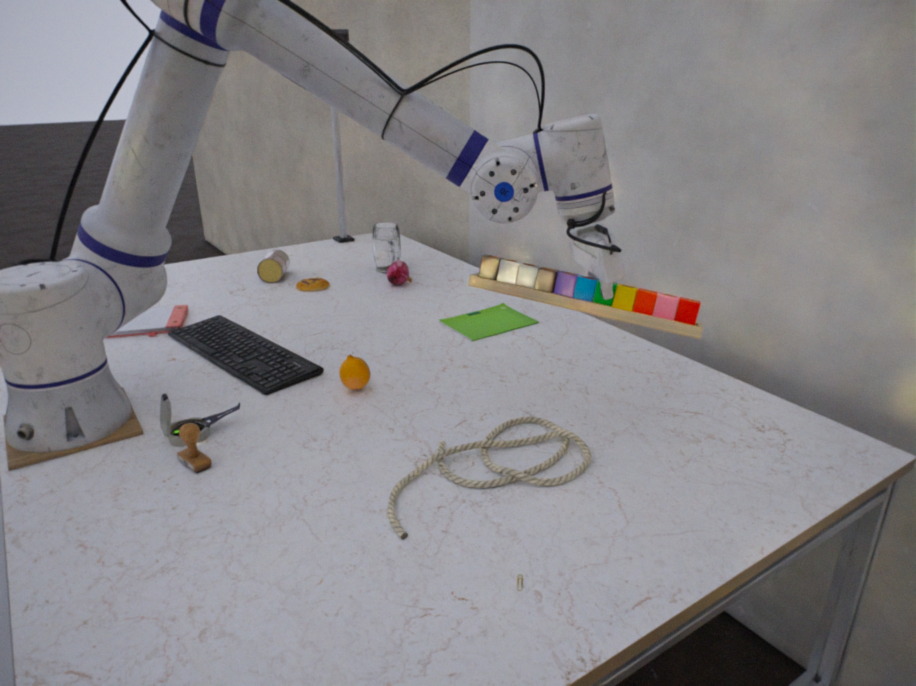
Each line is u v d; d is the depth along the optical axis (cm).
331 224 330.5
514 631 80.3
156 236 126.5
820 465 112.9
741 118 145.2
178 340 158.6
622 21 164.6
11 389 112.8
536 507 102.2
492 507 102.1
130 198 119.6
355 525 98.1
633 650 79.5
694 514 100.8
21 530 96.7
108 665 75.6
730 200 151.8
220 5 93.3
